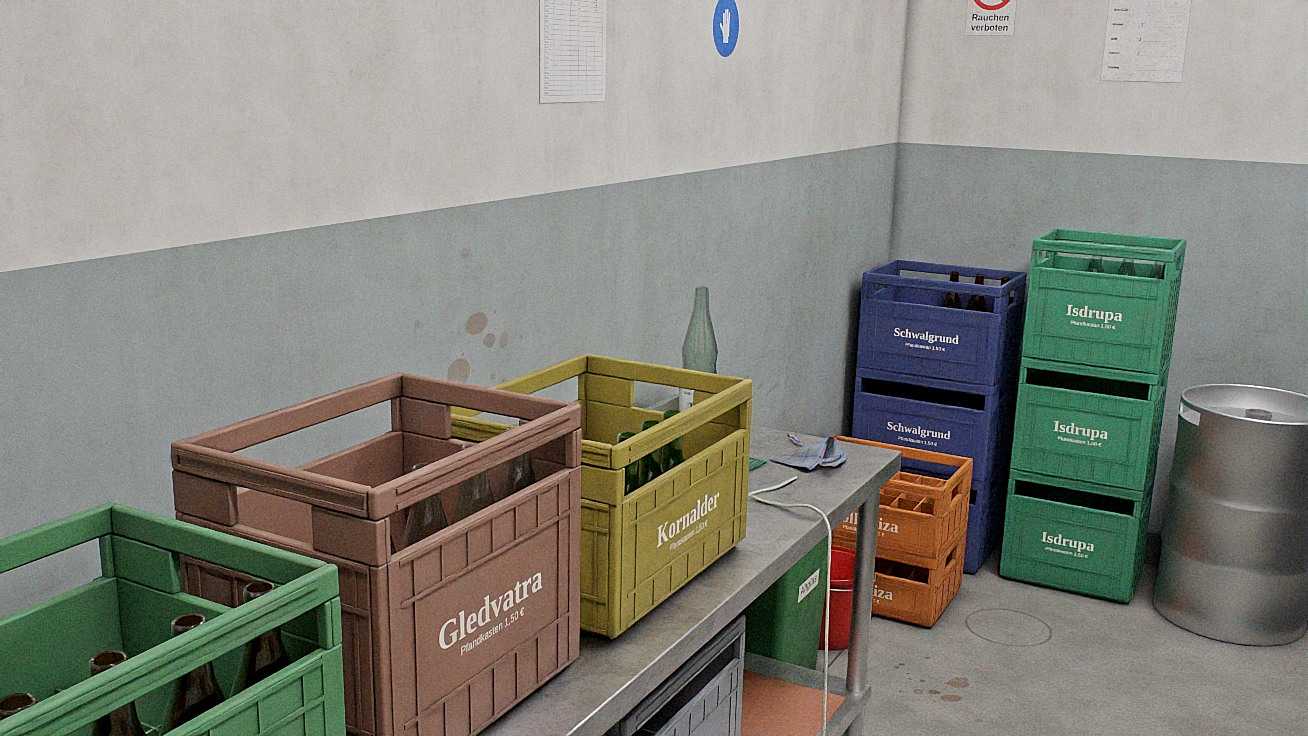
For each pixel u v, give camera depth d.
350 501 1.127
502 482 1.478
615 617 1.533
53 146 1.262
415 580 1.176
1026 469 3.386
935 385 3.441
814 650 2.880
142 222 1.371
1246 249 3.318
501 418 2.052
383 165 1.708
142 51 1.340
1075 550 3.368
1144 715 2.769
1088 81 3.424
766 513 2.011
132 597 1.196
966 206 3.663
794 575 2.648
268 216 1.534
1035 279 3.266
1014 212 3.598
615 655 1.519
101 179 1.317
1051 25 3.441
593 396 1.949
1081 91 3.439
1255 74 3.221
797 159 3.038
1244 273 3.333
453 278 1.884
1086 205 3.496
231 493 1.211
